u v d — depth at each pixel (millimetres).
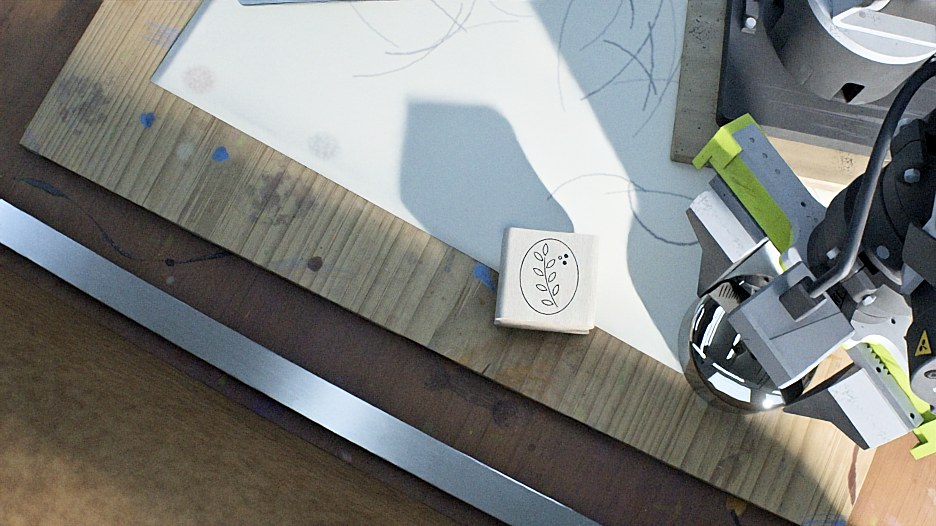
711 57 534
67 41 563
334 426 509
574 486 511
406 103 541
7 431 347
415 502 488
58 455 347
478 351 514
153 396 404
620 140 536
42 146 537
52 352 390
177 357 525
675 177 532
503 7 553
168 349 526
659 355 512
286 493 376
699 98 529
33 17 567
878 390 403
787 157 522
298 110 540
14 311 413
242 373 515
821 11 451
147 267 535
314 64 546
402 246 525
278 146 536
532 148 535
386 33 549
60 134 539
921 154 320
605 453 515
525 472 513
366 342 527
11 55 562
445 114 539
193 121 540
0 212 533
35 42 564
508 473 513
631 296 519
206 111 540
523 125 538
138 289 524
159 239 538
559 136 537
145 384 416
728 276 521
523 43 548
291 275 522
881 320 394
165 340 527
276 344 526
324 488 403
